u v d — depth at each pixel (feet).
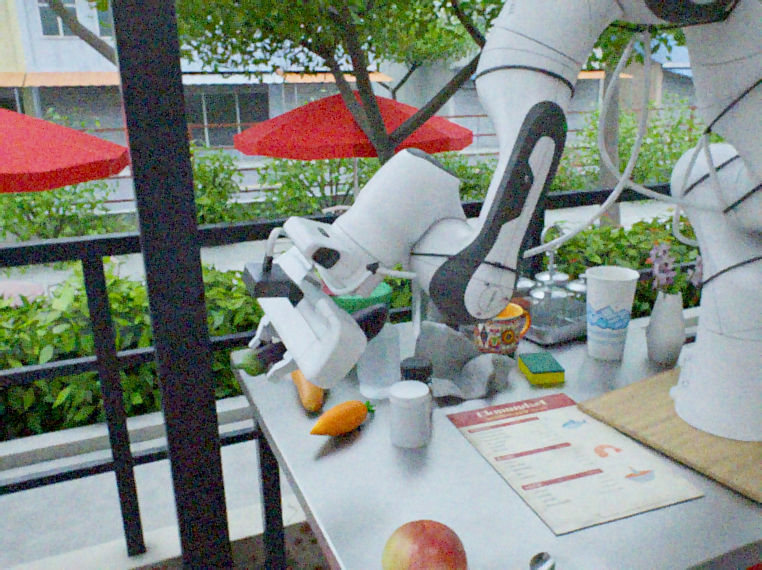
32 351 7.882
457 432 3.077
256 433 4.114
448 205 2.494
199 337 4.030
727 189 2.737
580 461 2.815
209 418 4.196
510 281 2.342
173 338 3.967
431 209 2.386
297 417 3.249
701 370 2.981
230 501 6.682
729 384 2.878
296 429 3.133
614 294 3.694
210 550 4.450
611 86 2.592
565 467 2.773
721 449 2.816
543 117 2.207
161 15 3.486
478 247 2.270
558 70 2.256
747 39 2.337
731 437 2.891
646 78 2.504
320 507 2.541
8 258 3.994
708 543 2.299
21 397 7.971
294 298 2.432
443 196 2.391
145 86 3.544
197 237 3.867
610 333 3.781
